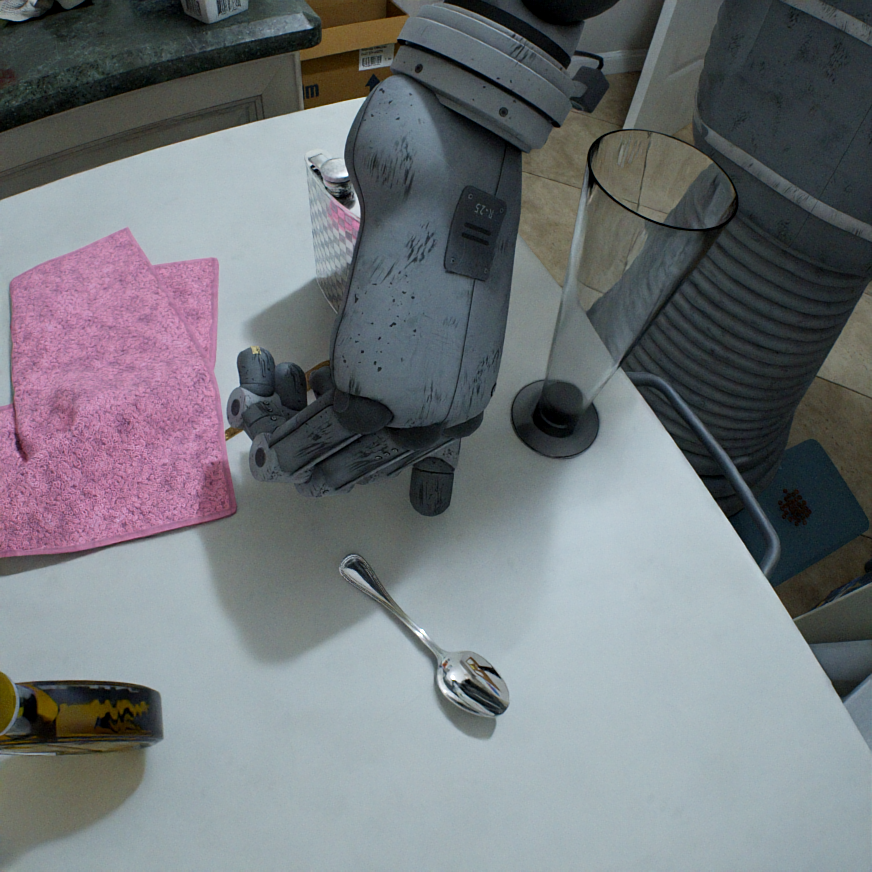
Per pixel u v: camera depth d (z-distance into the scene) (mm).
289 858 308
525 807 330
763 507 1382
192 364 455
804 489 1414
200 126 732
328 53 1574
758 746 351
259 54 667
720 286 927
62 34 633
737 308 928
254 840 311
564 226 1822
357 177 267
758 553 1321
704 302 965
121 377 440
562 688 368
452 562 406
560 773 341
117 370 449
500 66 242
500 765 342
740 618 395
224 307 501
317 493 354
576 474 444
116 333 472
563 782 338
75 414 391
